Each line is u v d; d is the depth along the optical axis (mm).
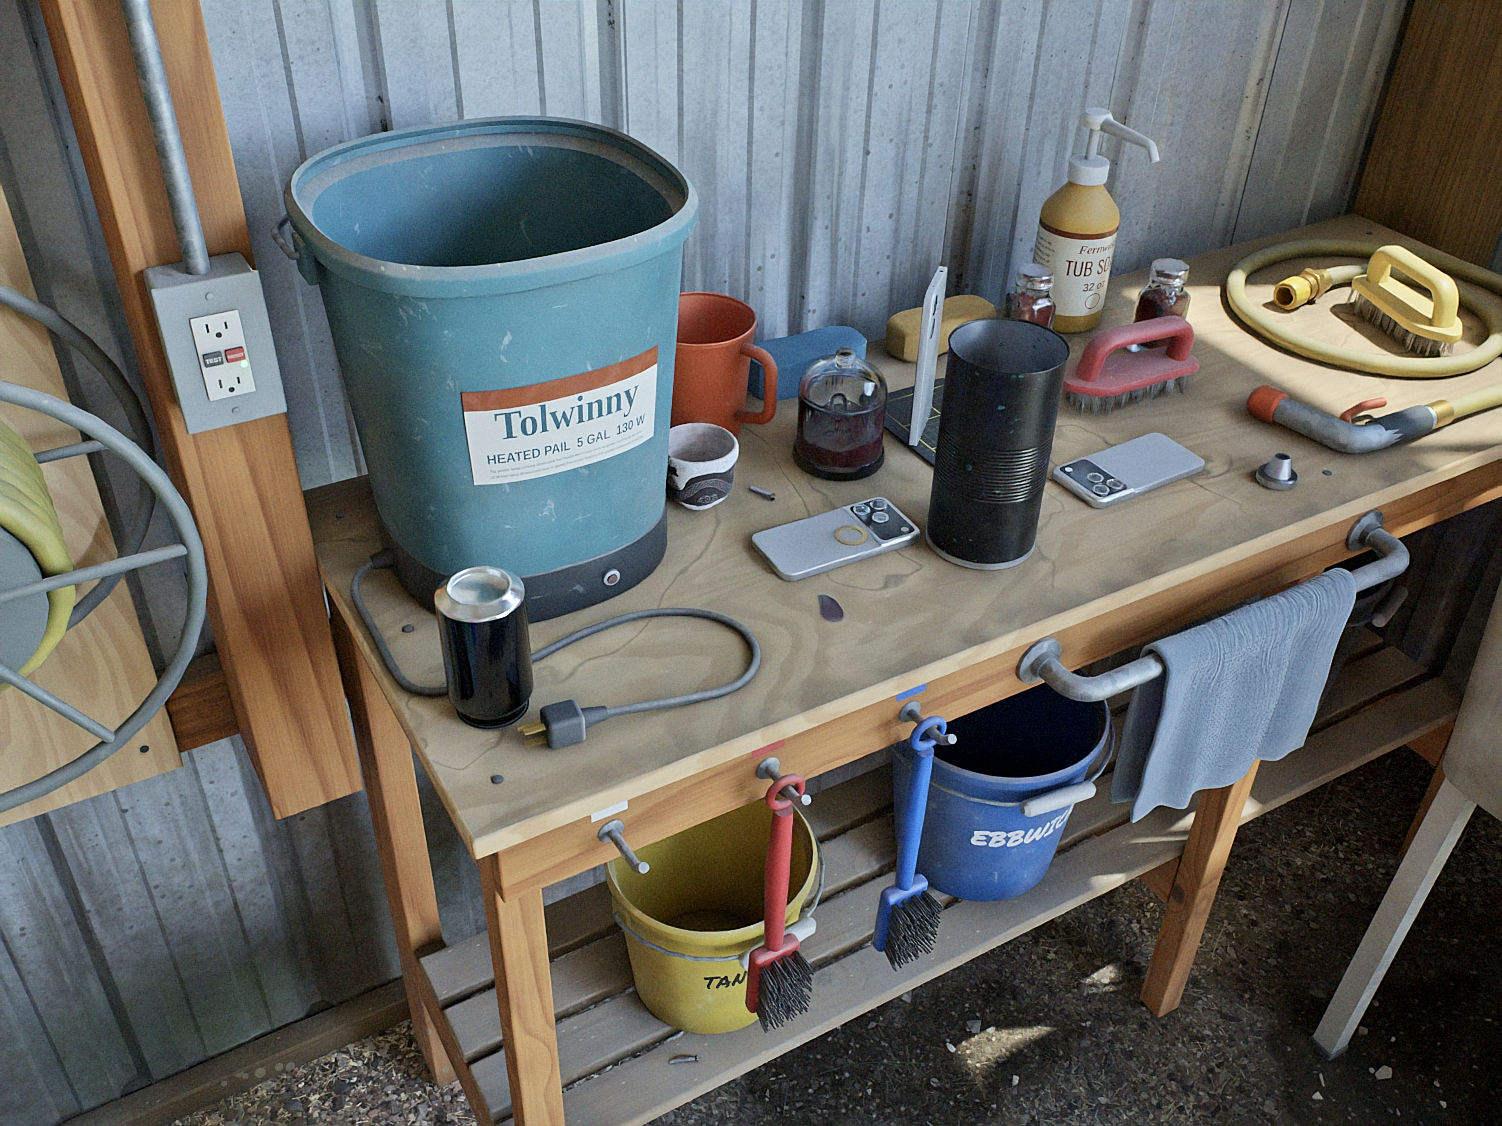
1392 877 2100
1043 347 1207
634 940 1448
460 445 1053
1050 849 1638
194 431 1068
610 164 1179
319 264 1044
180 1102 1727
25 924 1517
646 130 1385
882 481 1366
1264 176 1896
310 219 1016
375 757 1428
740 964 1375
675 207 1095
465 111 1279
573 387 1050
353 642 1336
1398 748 2319
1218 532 1307
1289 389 1529
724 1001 1461
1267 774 1841
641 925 1390
